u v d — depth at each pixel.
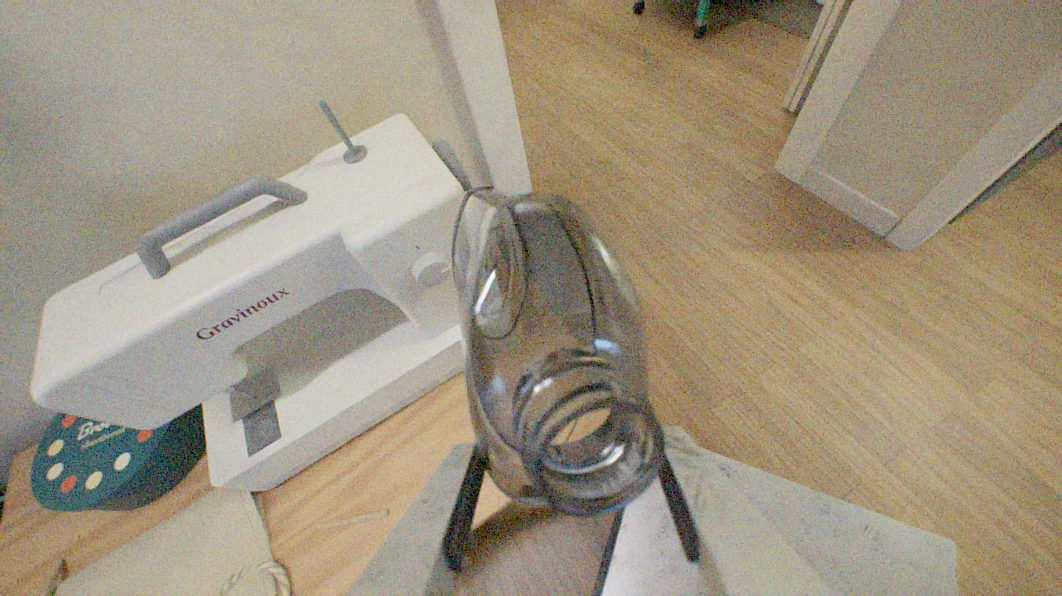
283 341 0.504
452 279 0.406
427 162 0.344
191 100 0.422
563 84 2.066
